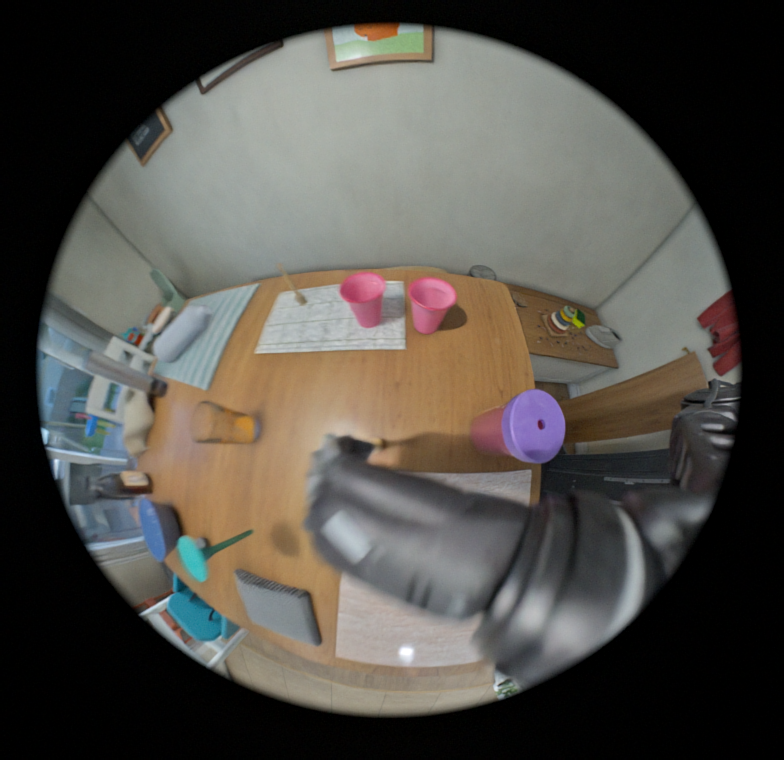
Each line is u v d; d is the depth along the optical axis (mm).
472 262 719
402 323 307
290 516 193
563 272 595
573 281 613
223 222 501
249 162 287
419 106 175
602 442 594
